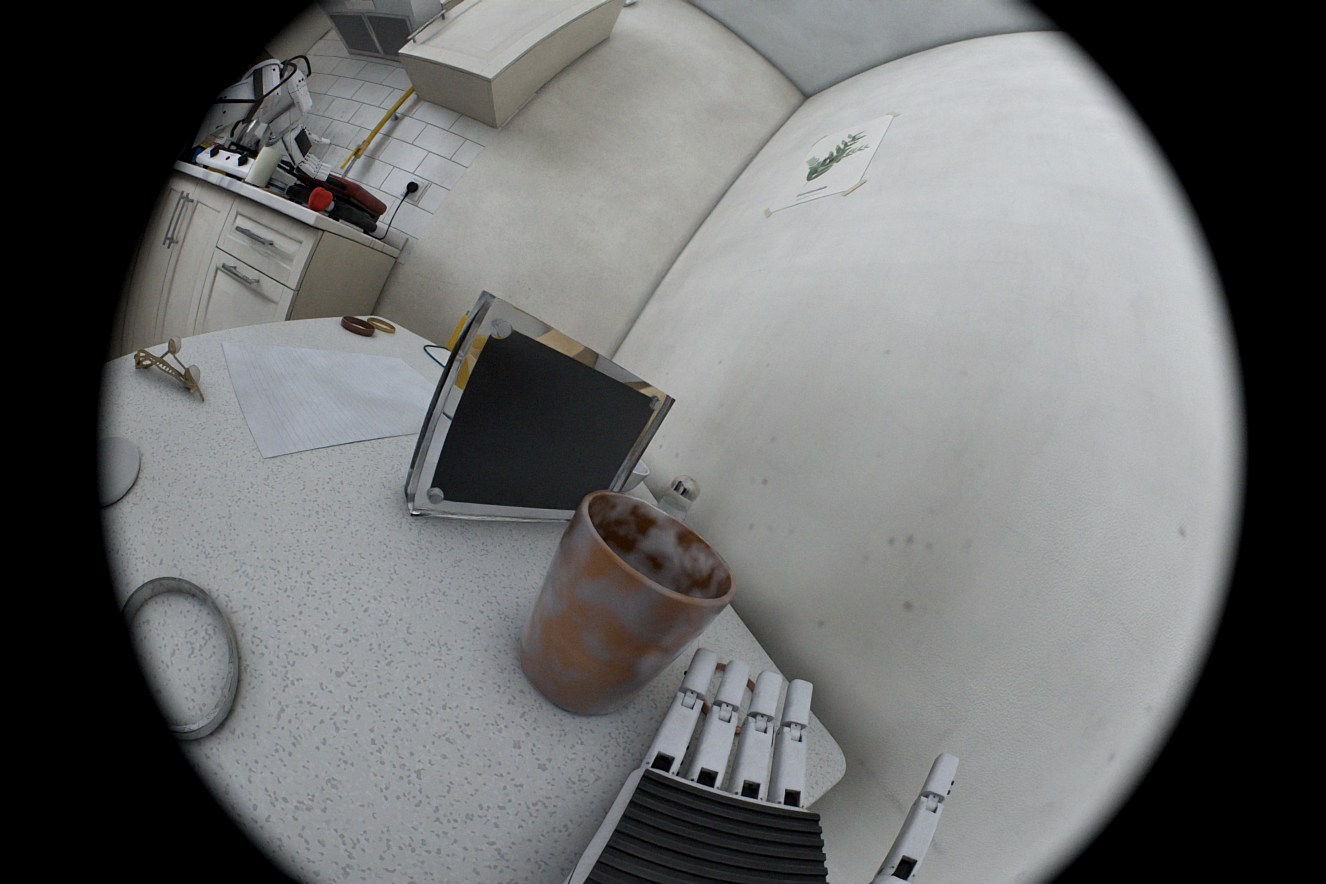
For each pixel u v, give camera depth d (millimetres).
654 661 113
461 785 57
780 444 388
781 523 340
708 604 109
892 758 137
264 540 67
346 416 190
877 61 493
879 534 247
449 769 60
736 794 80
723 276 721
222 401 72
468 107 526
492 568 182
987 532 167
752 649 256
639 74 711
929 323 266
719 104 870
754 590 329
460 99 478
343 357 255
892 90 410
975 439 199
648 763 91
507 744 86
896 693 168
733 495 418
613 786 90
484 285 905
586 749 104
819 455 335
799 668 246
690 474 511
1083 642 65
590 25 420
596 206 936
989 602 145
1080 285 109
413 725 67
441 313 877
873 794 125
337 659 64
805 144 696
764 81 849
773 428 408
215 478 51
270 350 147
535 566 212
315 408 162
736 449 449
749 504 390
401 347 420
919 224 299
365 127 397
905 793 108
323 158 362
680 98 816
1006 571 143
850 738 173
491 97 475
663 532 177
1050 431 139
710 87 817
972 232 226
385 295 756
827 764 140
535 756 88
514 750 85
